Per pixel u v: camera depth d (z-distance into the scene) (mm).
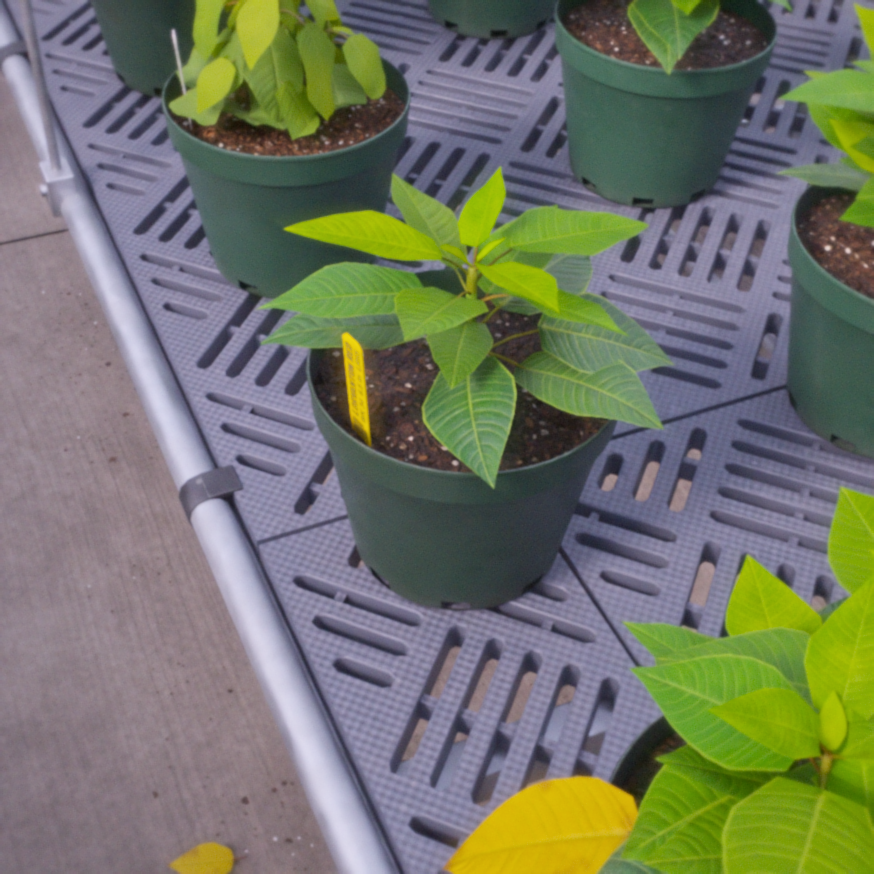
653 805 447
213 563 761
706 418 854
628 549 773
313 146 863
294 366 879
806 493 813
